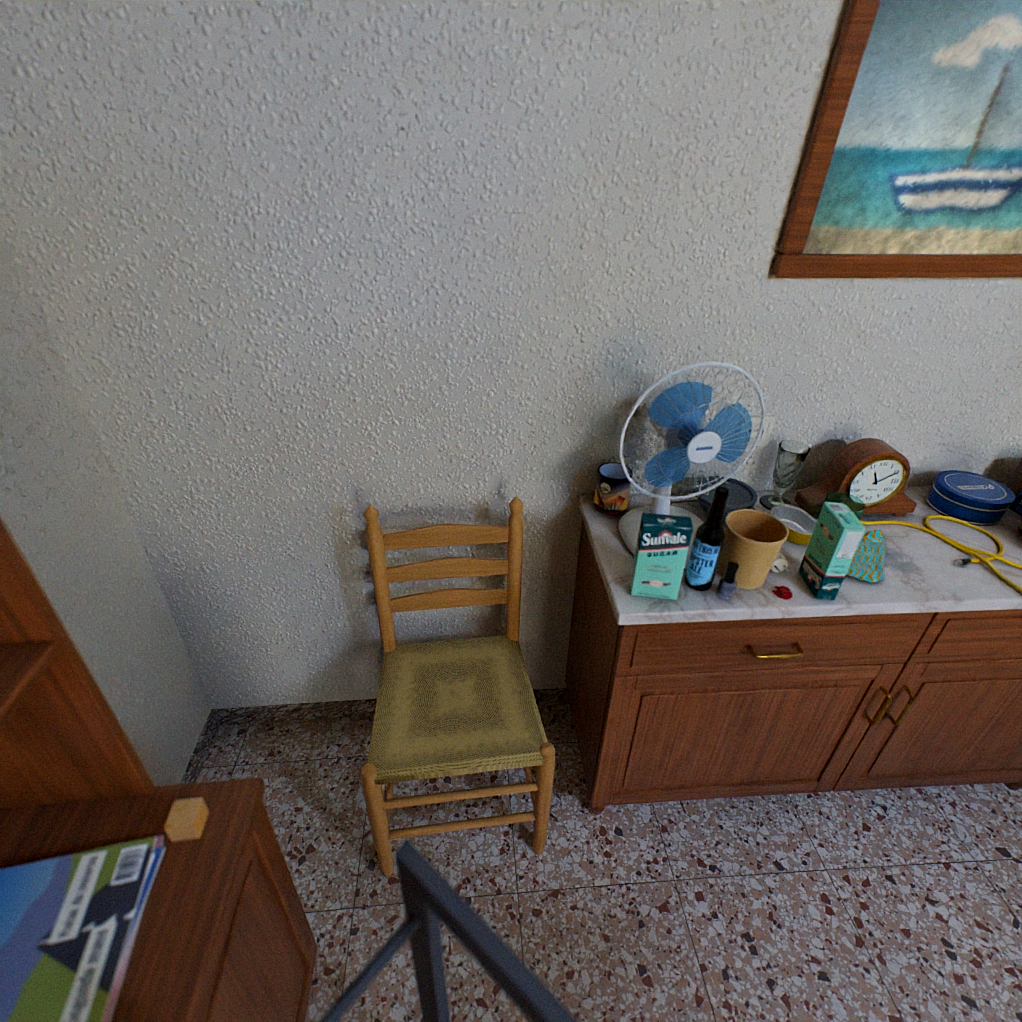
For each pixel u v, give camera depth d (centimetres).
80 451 122.2
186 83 95.3
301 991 117.8
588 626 146.0
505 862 150.5
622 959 134.2
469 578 158.7
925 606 116.0
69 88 94.7
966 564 125.8
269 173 102.8
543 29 95.1
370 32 93.6
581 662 156.6
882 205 112.9
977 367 135.8
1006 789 171.2
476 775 169.9
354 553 150.7
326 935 136.9
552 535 152.8
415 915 71.7
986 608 117.7
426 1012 91.5
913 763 151.0
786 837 157.6
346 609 161.2
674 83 100.6
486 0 92.6
